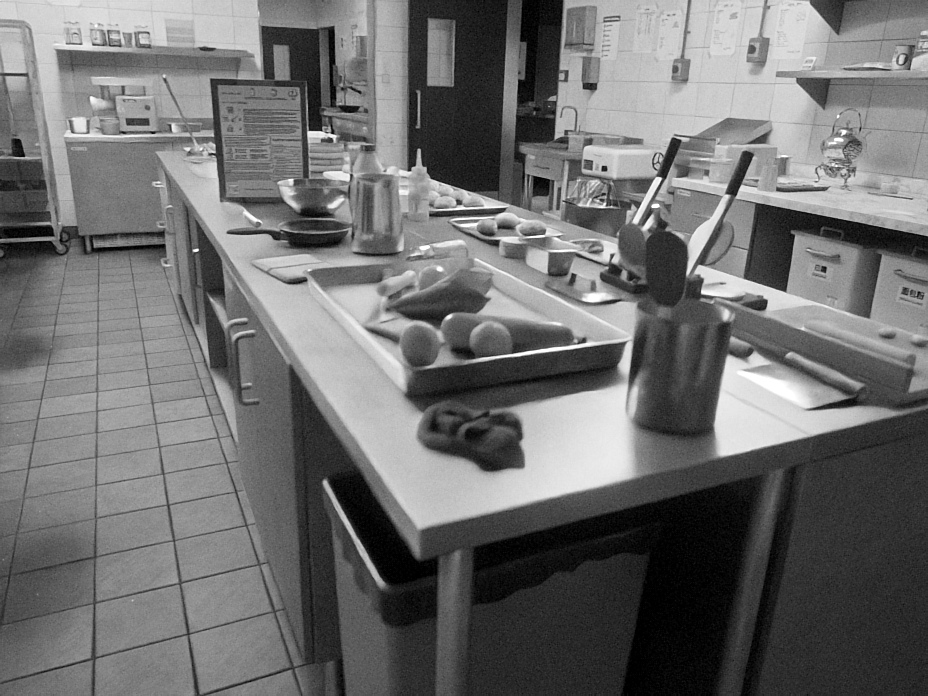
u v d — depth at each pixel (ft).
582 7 17.728
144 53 18.140
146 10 18.288
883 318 9.311
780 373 3.708
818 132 12.606
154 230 17.990
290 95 8.136
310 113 41.077
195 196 8.763
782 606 3.413
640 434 3.053
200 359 11.329
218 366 9.582
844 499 3.343
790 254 11.324
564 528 4.416
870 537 3.545
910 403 3.449
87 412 9.453
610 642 3.779
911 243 10.878
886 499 3.495
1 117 17.738
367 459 2.832
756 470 3.002
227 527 7.121
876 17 11.433
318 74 40.589
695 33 14.923
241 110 8.097
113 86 18.516
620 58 17.163
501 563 3.203
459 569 2.499
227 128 8.134
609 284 5.389
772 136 13.490
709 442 3.002
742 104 14.038
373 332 4.052
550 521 2.599
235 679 5.323
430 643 3.230
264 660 5.505
